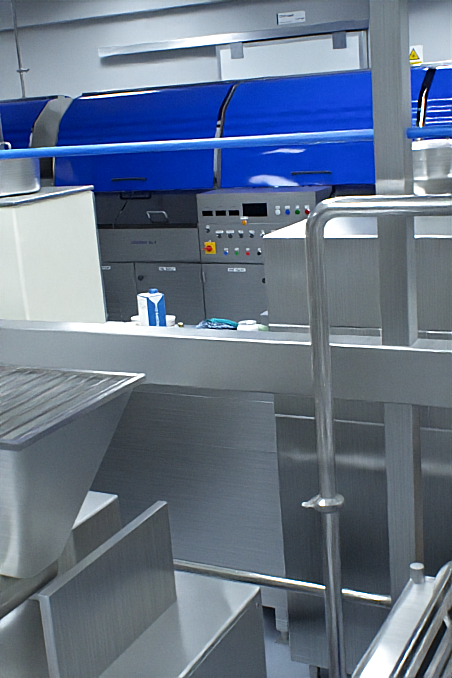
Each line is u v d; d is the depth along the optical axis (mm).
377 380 1948
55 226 3327
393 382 1933
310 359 2006
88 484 1690
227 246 5422
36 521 1566
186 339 2134
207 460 2999
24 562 1612
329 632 1990
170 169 5802
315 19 7970
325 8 7909
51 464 1528
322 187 5259
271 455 2887
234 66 8270
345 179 5293
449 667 1323
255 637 1808
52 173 6511
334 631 1984
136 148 2104
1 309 3257
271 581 2228
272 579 2230
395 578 2055
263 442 2889
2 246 3187
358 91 5338
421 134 1813
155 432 3065
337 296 2399
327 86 5469
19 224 3155
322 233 1789
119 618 1623
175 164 5784
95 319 3567
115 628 1613
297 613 2696
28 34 9297
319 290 1809
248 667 1785
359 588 2582
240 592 1808
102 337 2240
